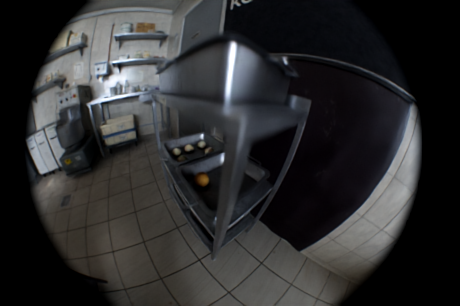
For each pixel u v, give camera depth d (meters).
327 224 0.368
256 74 0.179
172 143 0.659
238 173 0.131
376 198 0.164
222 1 0.465
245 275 0.417
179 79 0.256
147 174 1.145
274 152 0.592
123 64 1.138
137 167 1.212
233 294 0.296
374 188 0.180
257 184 0.401
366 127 0.207
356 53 0.136
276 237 0.663
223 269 0.458
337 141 0.323
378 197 0.155
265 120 0.123
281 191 0.603
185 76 0.227
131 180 1.007
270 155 0.617
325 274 0.256
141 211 0.735
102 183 0.828
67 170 0.552
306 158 0.456
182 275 0.383
